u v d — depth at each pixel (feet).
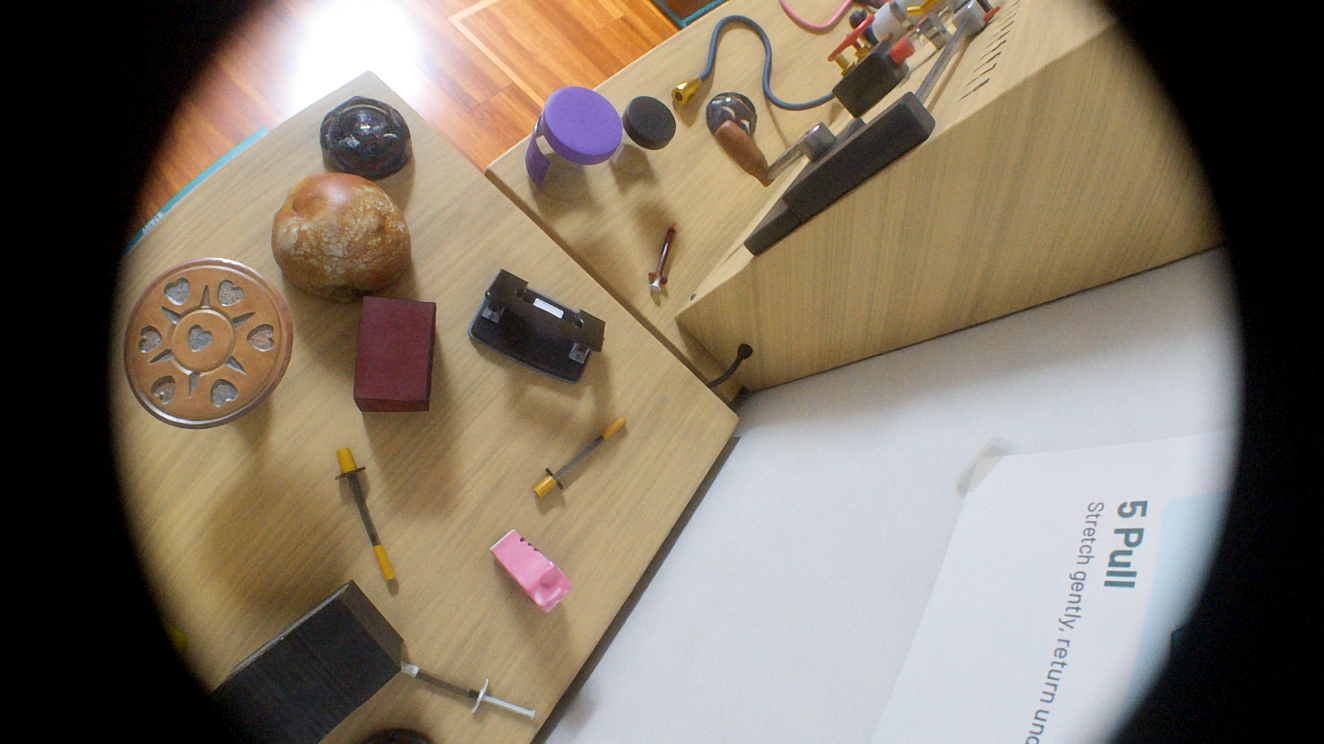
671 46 2.143
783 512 1.224
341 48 3.944
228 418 0.852
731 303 1.594
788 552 1.098
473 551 1.248
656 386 1.582
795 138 2.384
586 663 1.418
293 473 1.097
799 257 1.293
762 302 1.507
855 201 1.079
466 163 1.443
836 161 1.054
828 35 2.736
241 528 1.021
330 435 1.151
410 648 1.134
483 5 4.675
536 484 1.355
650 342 1.605
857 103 1.871
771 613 0.997
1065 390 0.807
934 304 1.159
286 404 1.118
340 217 1.070
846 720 0.696
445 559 1.214
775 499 1.293
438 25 4.412
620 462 1.477
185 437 0.998
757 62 2.384
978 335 1.113
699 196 2.032
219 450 1.030
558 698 1.263
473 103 4.430
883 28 2.522
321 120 1.269
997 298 1.047
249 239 1.138
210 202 1.103
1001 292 1.031
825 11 2.788
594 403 1.477
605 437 1.445
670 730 0.958
